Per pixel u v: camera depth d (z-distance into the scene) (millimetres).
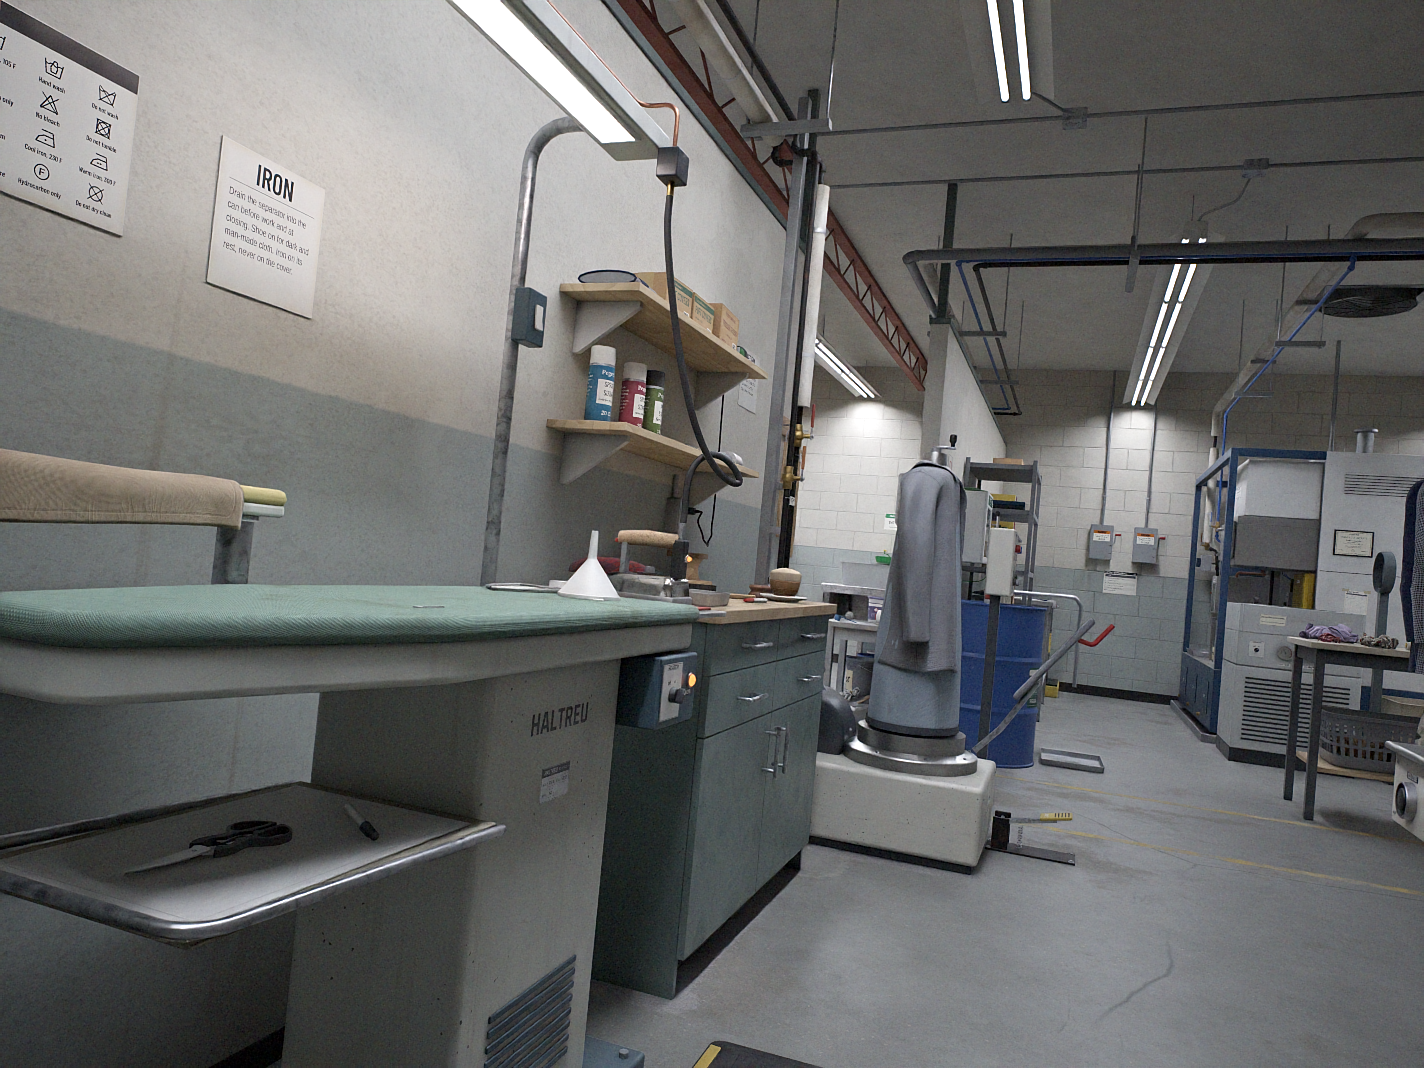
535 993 1524
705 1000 2182
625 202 2707
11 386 1202
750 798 2543
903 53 4103
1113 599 9442
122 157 1311
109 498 1134
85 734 1329
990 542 3868
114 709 1367
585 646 1463
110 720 1363
